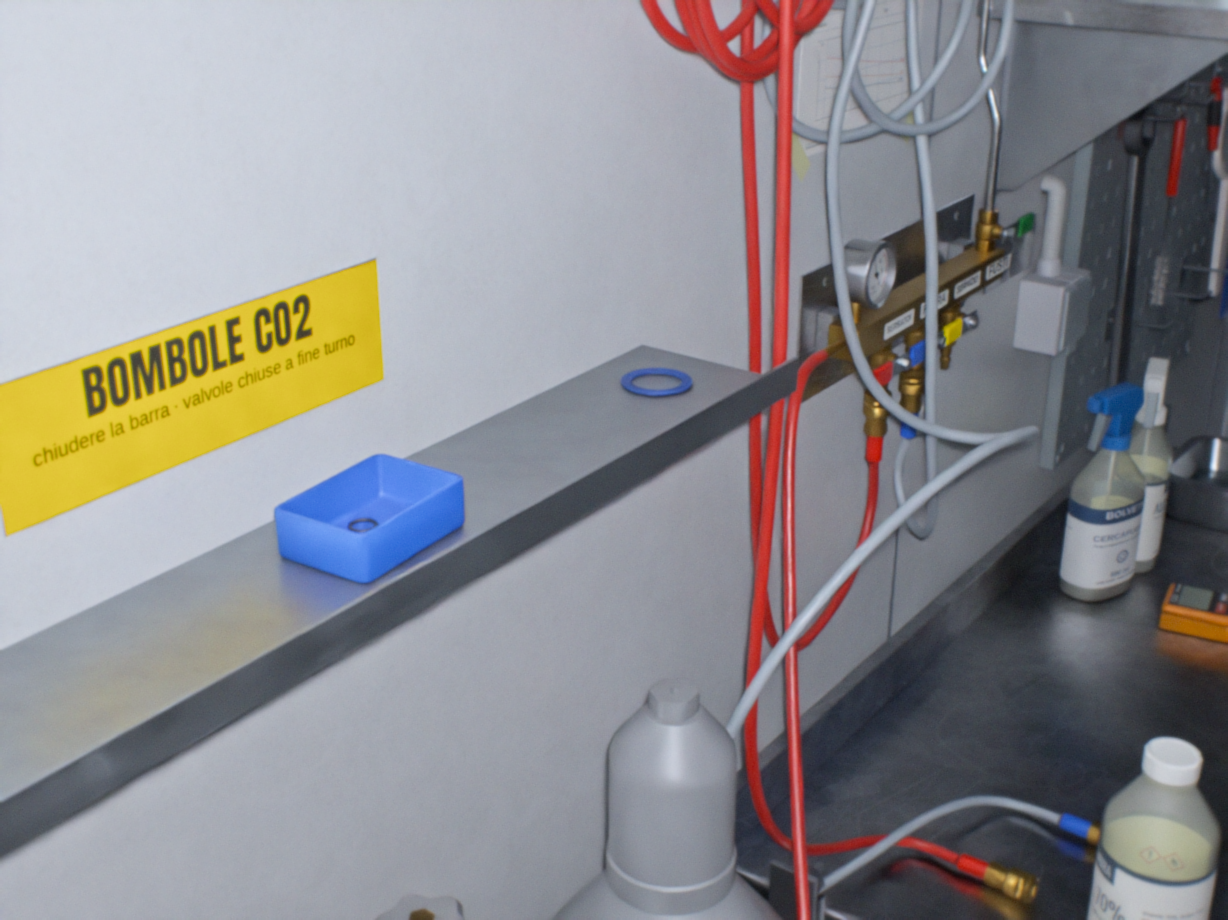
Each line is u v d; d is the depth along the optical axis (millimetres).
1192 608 1832
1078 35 1554
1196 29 1403
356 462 971
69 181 762
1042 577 1967
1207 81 2082
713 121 1200
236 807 960
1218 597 1855
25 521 786
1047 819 1516
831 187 1221
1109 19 1444
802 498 1474
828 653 1605
